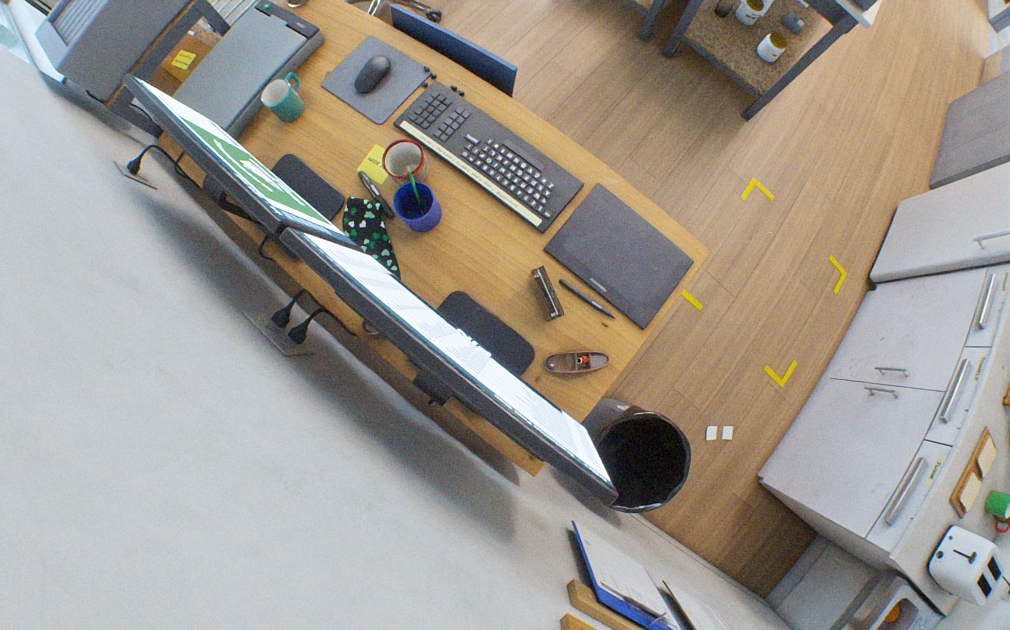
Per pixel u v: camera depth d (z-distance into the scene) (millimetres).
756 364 1676
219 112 887
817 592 1392
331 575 311
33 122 431
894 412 1118
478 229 942
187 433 322
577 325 934
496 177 928
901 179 1713
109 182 581
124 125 955
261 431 426
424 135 936
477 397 504
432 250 940
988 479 763
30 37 705
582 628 469
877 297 1561
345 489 455
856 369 1449
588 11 1741
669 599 848
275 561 278
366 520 429
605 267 929
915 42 1758
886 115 1729
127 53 712
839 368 1562
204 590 202
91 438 218
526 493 941
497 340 920
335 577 312
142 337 371
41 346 226
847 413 1352
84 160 542
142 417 286
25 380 190
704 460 1661
